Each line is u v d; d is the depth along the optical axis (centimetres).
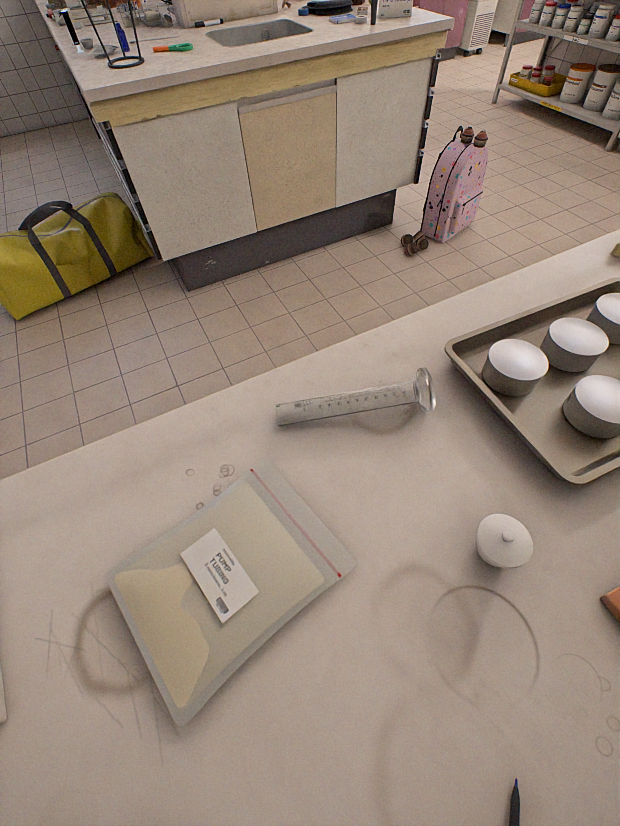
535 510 40.1
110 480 44.2
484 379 49.7
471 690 31.7
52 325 197.2
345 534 39.5
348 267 214.6
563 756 29.2
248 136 162.8
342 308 195.1
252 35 173.5
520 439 45.0
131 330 192.5
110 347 186.1
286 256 220.5
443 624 34.5
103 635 35.2
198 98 145.0
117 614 36.1
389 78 171.9
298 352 178.8
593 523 39.1
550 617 34.5
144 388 170.2
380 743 30.1
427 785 28.6
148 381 172.5
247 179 175.0
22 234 191.1
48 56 327.2
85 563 39.0
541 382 49.5
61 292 202.4
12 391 172.6
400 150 199.3
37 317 201.5
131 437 47.5
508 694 31.5
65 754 30.5
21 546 40.3
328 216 214.5
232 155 165.2
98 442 47.3
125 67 139.9
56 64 332.6
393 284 204.4
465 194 208.7
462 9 389.6
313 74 156.5
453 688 31.8
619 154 278.2
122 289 212.0
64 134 346.7
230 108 152.9
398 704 31.4
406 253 217.2
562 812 27.5
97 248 201.1
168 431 47.8
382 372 51.8
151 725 31.3
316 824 27.7
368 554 38.3
